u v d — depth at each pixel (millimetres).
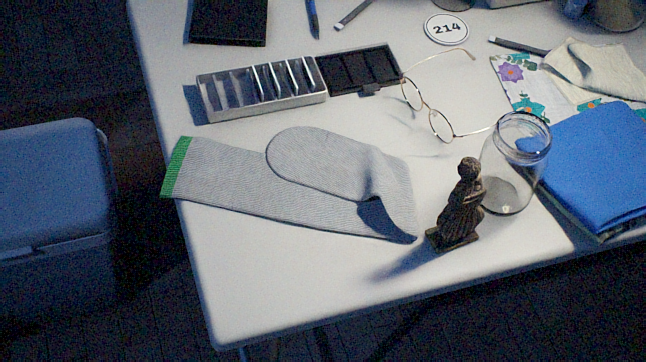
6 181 1449
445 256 976
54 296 1575
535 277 1819
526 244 997
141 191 1871
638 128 1113
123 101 2032
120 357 1620
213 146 1038
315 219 987
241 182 1012
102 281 1587
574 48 1199
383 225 990
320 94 1095
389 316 1728
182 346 1646
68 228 1416
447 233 953
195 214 982
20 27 2163
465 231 967
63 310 1628
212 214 984
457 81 1160
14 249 1411
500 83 1165
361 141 1076
